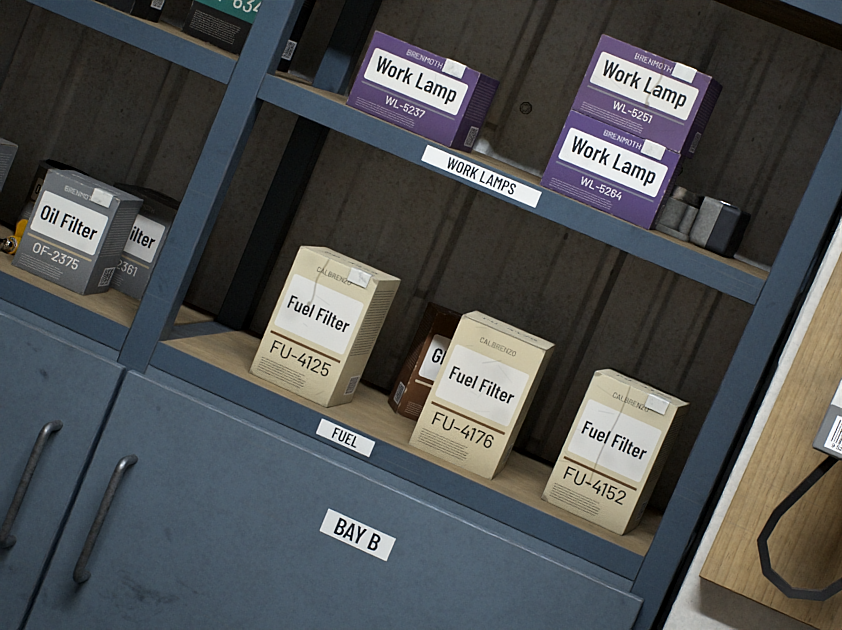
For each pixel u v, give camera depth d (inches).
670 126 99.62
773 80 112.88
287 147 115.58
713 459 97.34
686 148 100.95
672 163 99.71
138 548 102.39
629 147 100.01
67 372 102.82
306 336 103.28
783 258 96.37
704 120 102.55
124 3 104.89
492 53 115.91
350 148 117.73
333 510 100.33
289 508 100.77
